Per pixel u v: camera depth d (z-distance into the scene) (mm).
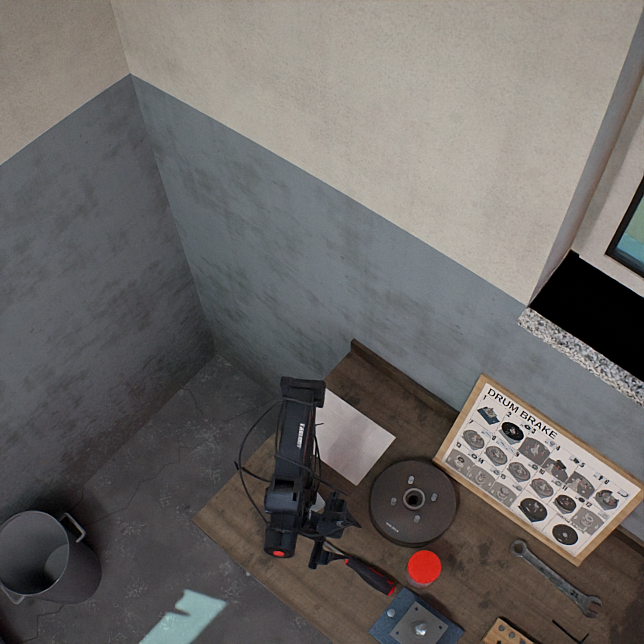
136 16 1347
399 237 1297
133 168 1780
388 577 1489
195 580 2330
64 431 2215
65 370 2037
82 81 1452
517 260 1102
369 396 1740
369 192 1257
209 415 2688
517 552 1512
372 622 1433
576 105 798
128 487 2522
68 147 1540
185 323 2488
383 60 976
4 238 1532
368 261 1444
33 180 1507
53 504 2409
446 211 1141
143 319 2244
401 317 1521
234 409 2702
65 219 1676
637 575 1465
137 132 1709
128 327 2197
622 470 1309
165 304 2304
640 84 887
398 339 1608
